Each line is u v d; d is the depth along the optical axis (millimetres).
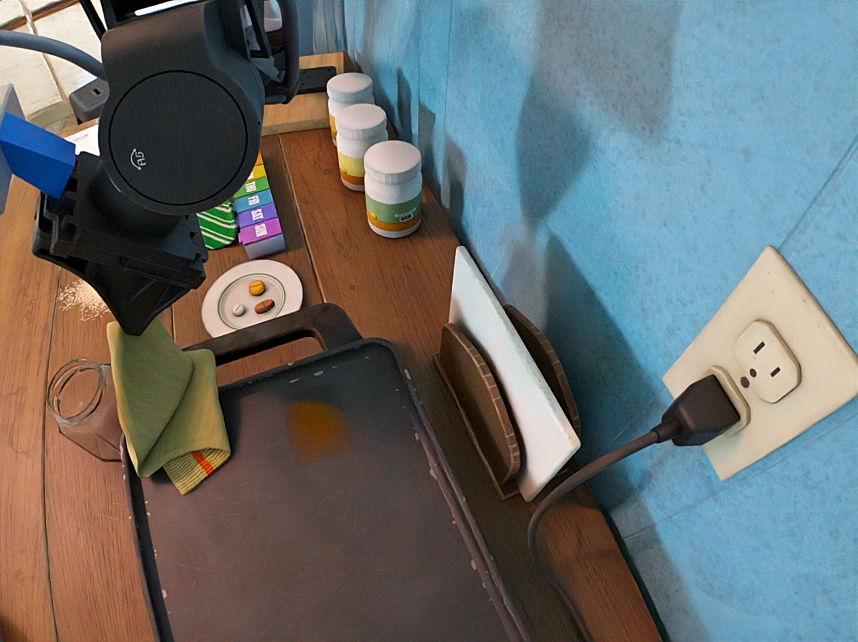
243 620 263
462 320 358
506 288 456
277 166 572
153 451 317
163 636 247
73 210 194
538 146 320
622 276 276
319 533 298
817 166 133
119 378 284
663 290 243
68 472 350
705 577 257
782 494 186
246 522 299
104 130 126
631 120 222
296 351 427
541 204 344
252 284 453
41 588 291
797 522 178
